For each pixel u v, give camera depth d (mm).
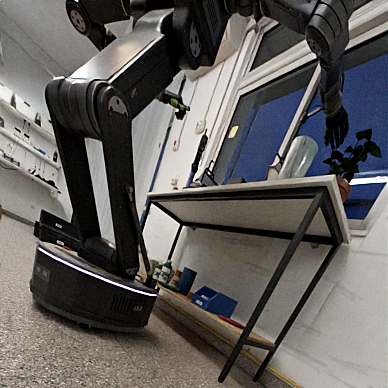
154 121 2328
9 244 1697
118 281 746
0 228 2290
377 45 1539
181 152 2069
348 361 921
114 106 542
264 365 1129
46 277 710
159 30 601
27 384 434
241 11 631
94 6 769
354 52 1628
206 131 1717
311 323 1047
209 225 1561
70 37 3243
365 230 943
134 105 610
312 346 1034
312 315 1047
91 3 763
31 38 3615
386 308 845
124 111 566
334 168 846
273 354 1115
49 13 3022
